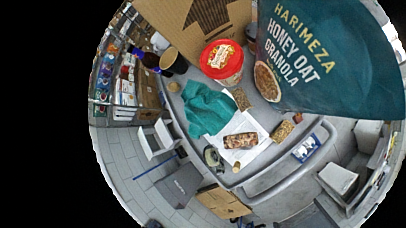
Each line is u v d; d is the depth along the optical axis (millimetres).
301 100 127
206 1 105
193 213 600
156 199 364
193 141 287
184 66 282
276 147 286
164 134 893
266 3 76
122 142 374
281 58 112
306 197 1015
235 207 854
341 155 1084
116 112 325
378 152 332
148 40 1088
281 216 969
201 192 894
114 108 308
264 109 298
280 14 72
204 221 587
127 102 462
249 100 301
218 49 201
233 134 289
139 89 727
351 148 1089
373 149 591
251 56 317
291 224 760
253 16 560
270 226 863
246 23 225
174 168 961
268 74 161
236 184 257
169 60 259
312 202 990
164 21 84
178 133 1139
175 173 715
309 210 864
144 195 262
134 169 367
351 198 378
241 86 306
